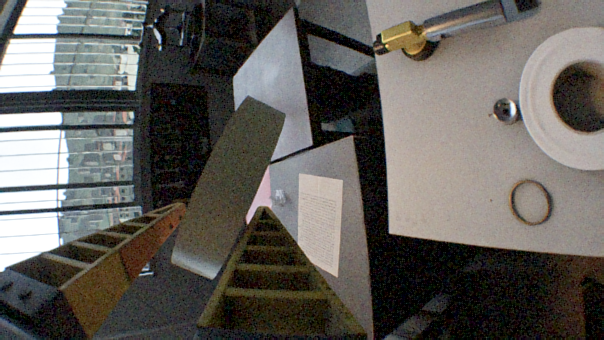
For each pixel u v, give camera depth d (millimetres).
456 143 338
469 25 256
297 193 699
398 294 542
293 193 716
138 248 86
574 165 171
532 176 246
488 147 296
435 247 670
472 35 292
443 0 318
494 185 291
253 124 116
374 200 530
